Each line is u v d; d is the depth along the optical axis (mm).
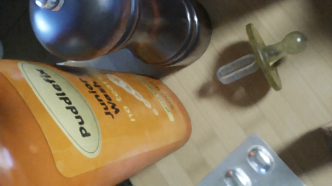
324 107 265
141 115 232
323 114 265
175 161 312
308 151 270
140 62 323
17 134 142
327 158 264
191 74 305
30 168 140
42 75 183
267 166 277
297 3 270
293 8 272
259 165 279
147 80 286
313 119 268
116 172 194
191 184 307
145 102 249
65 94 183
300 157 272
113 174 191
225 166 295
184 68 307
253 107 286
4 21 1468
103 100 208
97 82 220
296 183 273
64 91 185
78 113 180
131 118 220
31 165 141
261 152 279
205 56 300
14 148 136
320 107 266
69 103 180
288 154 276
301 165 272
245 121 288
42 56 1390
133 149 209
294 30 272
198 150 304
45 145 151
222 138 296
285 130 276
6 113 144
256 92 284
